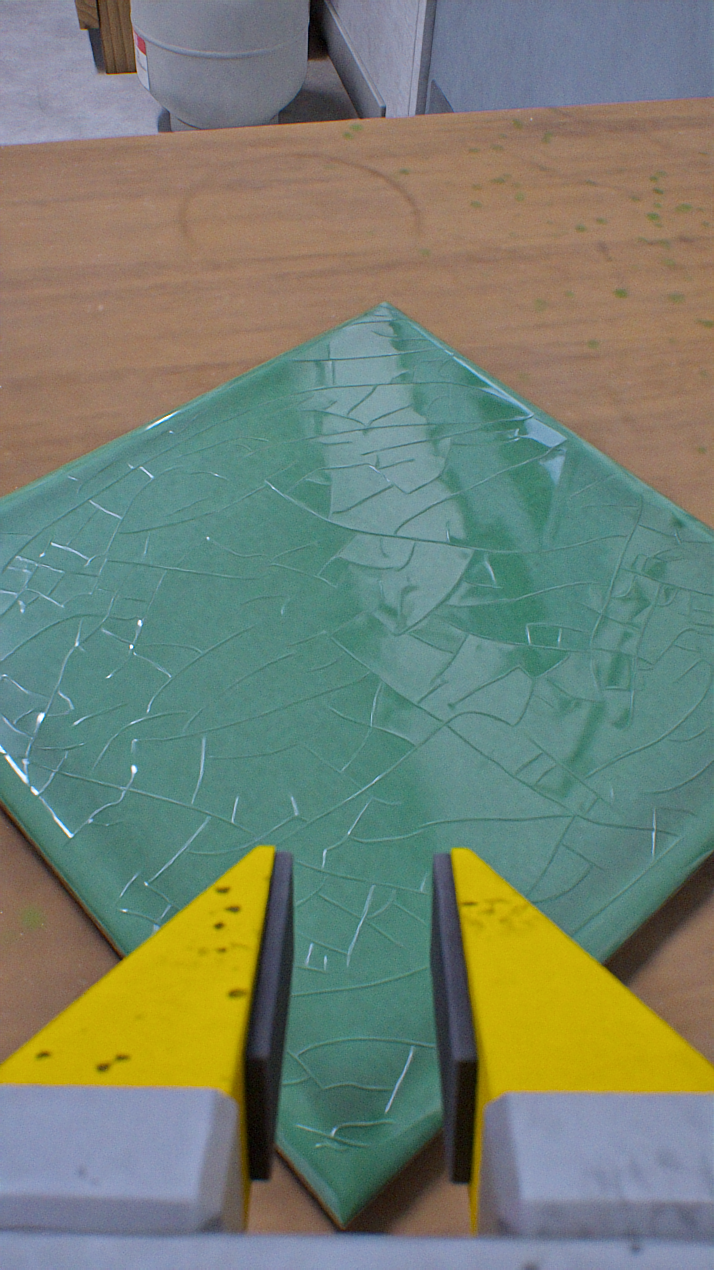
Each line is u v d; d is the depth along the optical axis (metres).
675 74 1.006
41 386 0.253
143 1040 0.084
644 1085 0.080
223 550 0.214
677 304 0.287
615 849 0.179
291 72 1.834
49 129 1.951
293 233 0.297
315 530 0.219
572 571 0.216
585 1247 0.056
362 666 0.199
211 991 0.091
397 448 0.235
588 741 0.191
